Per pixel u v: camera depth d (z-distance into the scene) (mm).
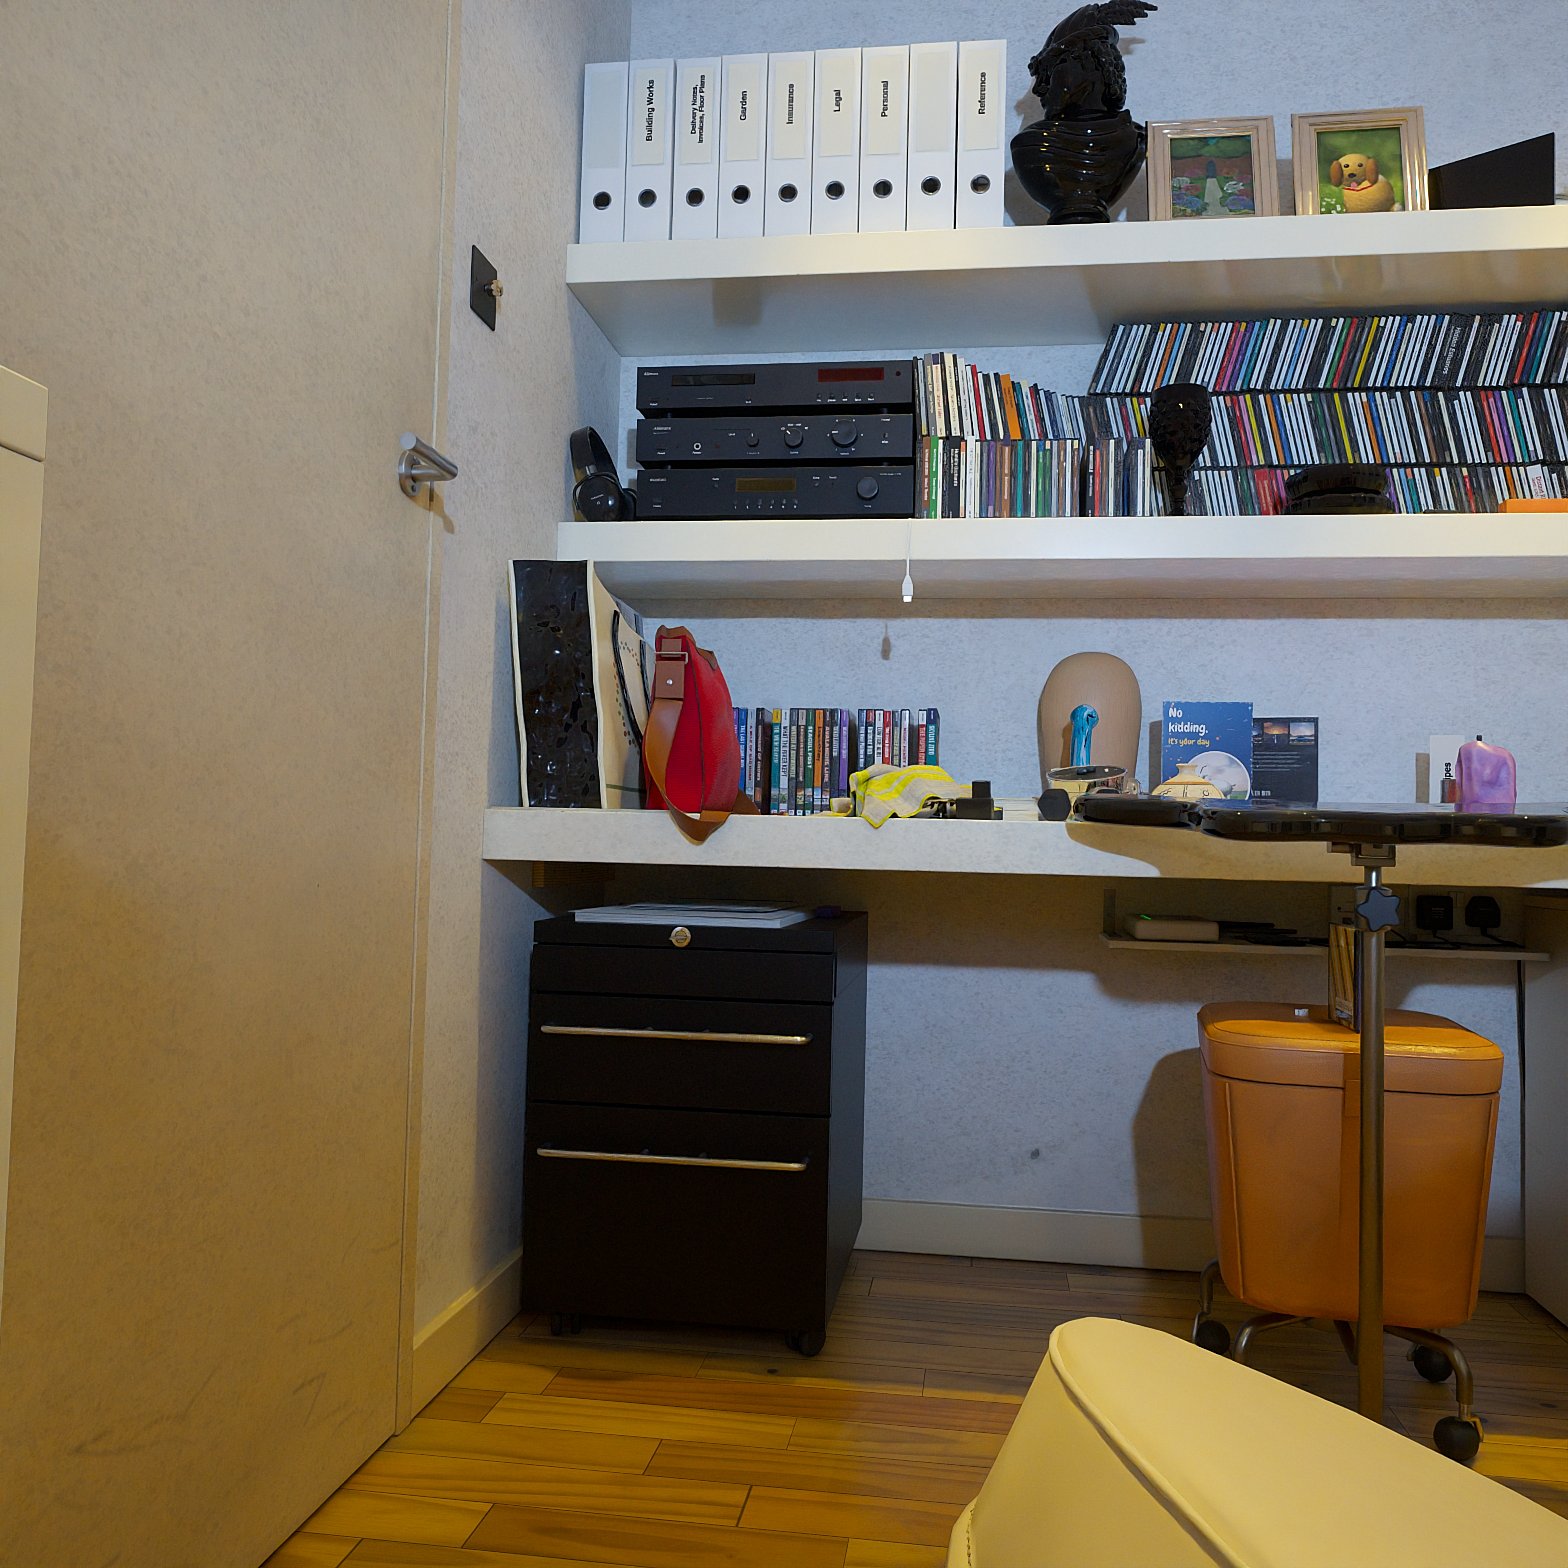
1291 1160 1584
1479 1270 1583
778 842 1792
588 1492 1457
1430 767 2153
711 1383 1756
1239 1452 287
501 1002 1935
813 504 2100
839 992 1894
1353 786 2276
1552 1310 2064
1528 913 2182
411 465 1554
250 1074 1250
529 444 2010
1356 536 1973
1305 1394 431
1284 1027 1639
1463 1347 1950
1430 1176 1548
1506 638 2254
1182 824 1554
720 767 1933
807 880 2398
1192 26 2377
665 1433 1606
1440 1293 1552
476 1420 1628
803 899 2397
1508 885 1663
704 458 2130
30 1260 964
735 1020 1824
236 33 1197
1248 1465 280
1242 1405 337
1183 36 2378
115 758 1048
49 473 969
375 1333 1519
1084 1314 2050
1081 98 2195
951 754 2373
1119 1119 2303
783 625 2426
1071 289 2141
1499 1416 1713
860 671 2403
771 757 2355
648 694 2117
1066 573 2137
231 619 1205
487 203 1828
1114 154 2163
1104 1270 2266
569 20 2161
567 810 1841
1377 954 1480
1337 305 2178
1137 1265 2273
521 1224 2036
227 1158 1214
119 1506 1070
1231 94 2361
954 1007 2351
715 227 2172
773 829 1794
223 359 1185
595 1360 1824
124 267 1049
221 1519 1215
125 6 1044
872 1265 2262
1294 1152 1583
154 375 1088
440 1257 1732
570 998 1857
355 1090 1460
